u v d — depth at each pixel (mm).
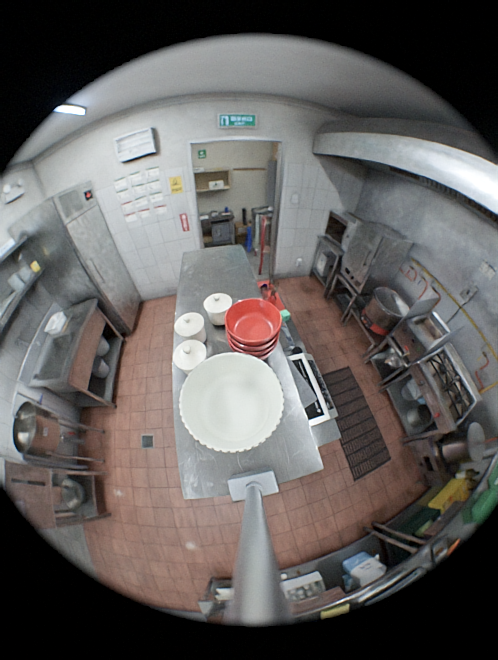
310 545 832
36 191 705
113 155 965
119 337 1960
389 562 486
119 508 906
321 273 2703
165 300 2602
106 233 1504
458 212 803
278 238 2350
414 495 958
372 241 1490
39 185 711
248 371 311
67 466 810
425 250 1321
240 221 3527
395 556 486
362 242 1631
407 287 1693
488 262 683
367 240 1552
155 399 1672
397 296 1661
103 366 1568
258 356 392
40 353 1031
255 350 365
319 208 2061
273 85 652
